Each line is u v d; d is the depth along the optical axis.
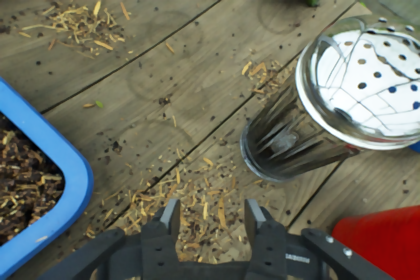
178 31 0.290
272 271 0.083
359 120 0.121
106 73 0.258
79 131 0.234
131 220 0.215
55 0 0.275
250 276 0.076
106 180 0.223
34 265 0.197
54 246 0.202
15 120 0.156
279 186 0.247
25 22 0.261
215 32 0.298
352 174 0.264
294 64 0.301
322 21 0.329
